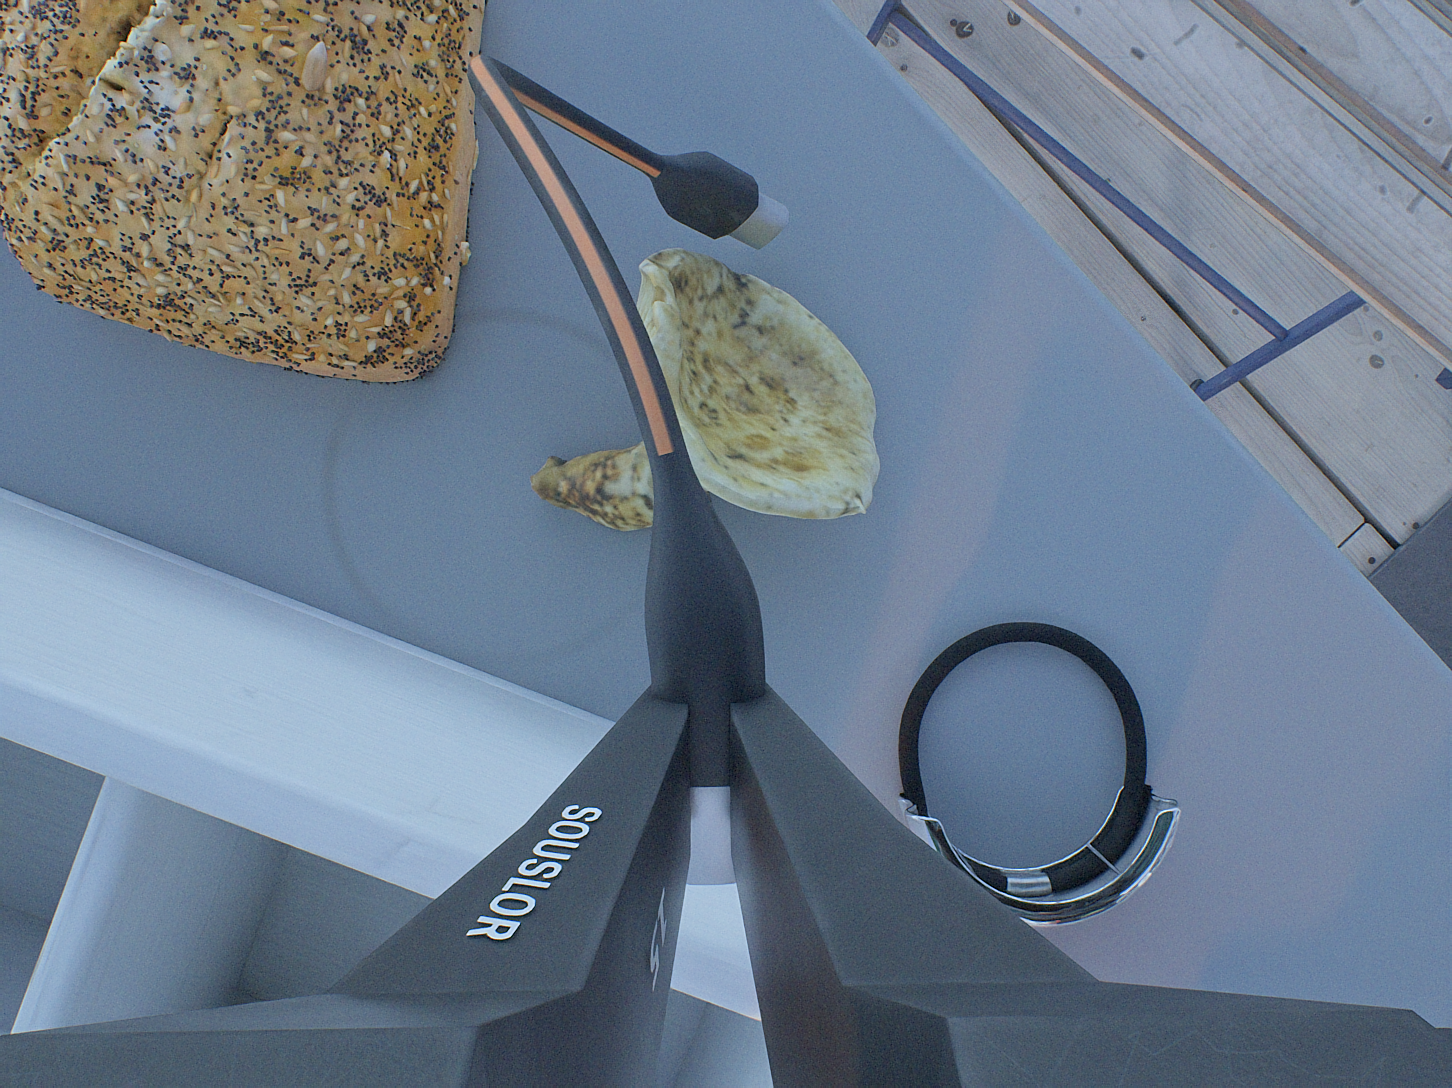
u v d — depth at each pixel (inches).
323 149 7.33
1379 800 9.14
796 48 8.79
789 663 9.01
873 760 9.06
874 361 8.91
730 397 8.01
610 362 8.88
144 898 5.97
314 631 8.12
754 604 4.33
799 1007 3.37
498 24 8.74
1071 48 19.69
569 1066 2.67
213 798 5.23
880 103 8.82
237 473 8.87
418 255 7.99
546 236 8.82
